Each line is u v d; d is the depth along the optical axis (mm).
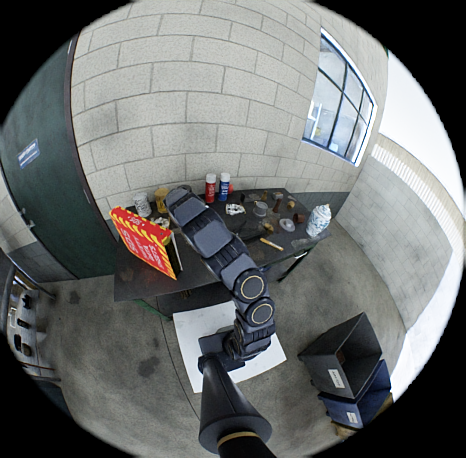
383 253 1507
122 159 625
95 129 413
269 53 353
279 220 914
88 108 300
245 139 833
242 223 827
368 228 1859
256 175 1097
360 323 630
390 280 1265
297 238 809
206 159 856
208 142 774
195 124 660
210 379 118
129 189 781
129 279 507
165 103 505
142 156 674
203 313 550
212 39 251
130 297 453
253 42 284
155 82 389
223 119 688
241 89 557
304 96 636
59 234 648
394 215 1214
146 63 277
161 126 595
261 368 375
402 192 950
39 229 477
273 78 514
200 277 574
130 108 441
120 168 656
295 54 336
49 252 643
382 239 1534
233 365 276
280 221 887
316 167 1267
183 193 253
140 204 721
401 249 1074
